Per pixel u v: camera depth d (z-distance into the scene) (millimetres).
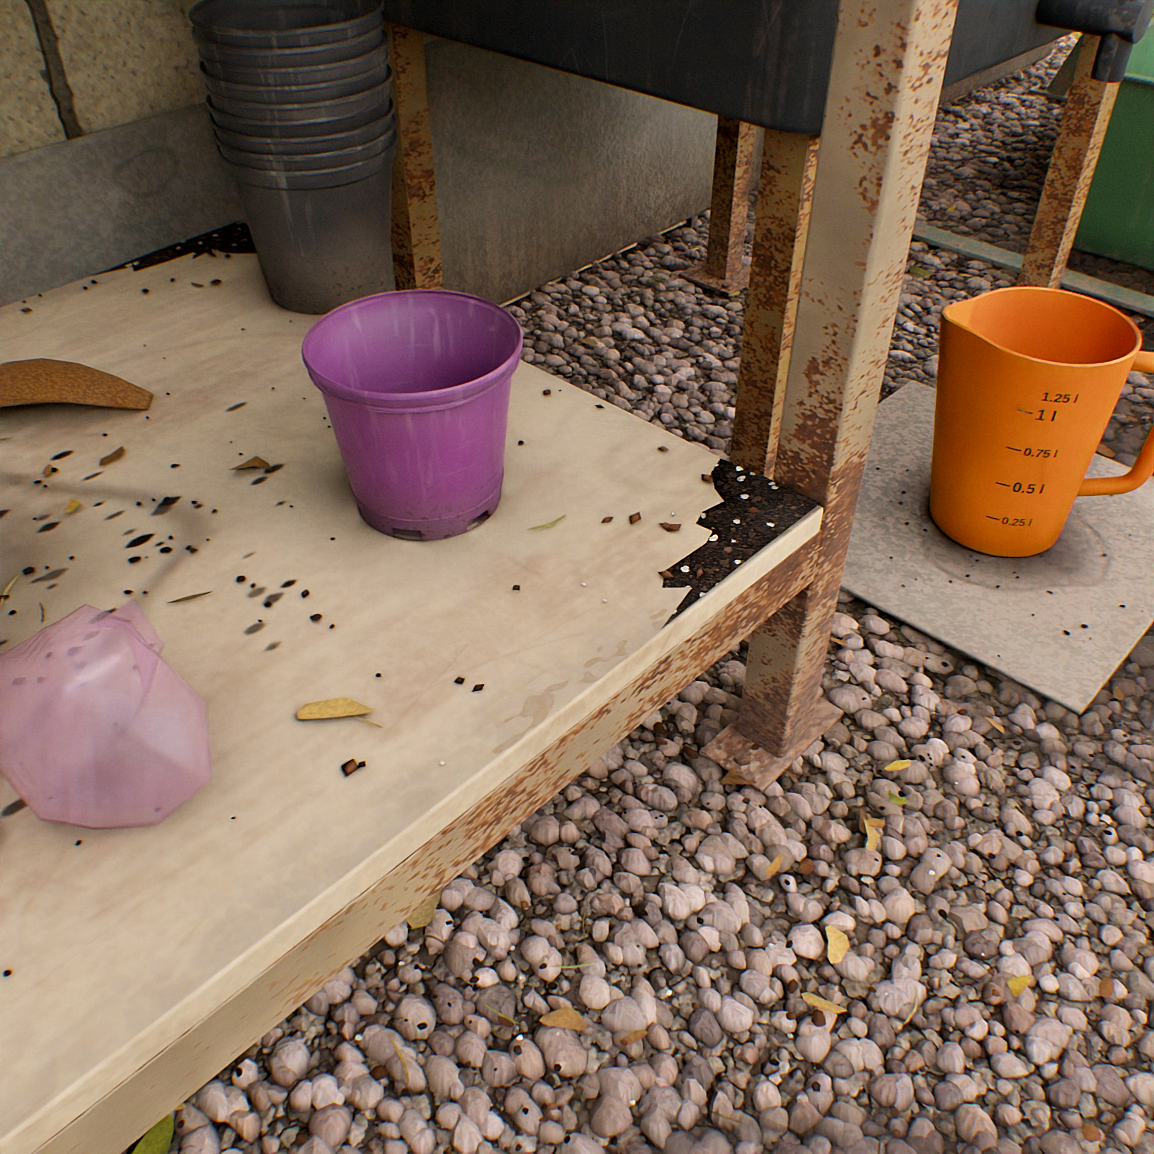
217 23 643
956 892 617
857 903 607
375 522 530
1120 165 1179
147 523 541
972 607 786
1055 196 904
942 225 1326
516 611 492
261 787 416
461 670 464
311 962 394
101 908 375
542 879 617
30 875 385
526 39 644
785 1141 514
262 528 538
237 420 613
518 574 511
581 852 638
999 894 613
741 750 681
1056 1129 517
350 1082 531
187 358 666
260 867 389
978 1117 515
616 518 544
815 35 524
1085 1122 520
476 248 1089
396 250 864
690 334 1117
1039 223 924
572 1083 535
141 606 494
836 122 449
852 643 766
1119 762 687
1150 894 611
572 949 590
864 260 471
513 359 485
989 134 1569
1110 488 816
